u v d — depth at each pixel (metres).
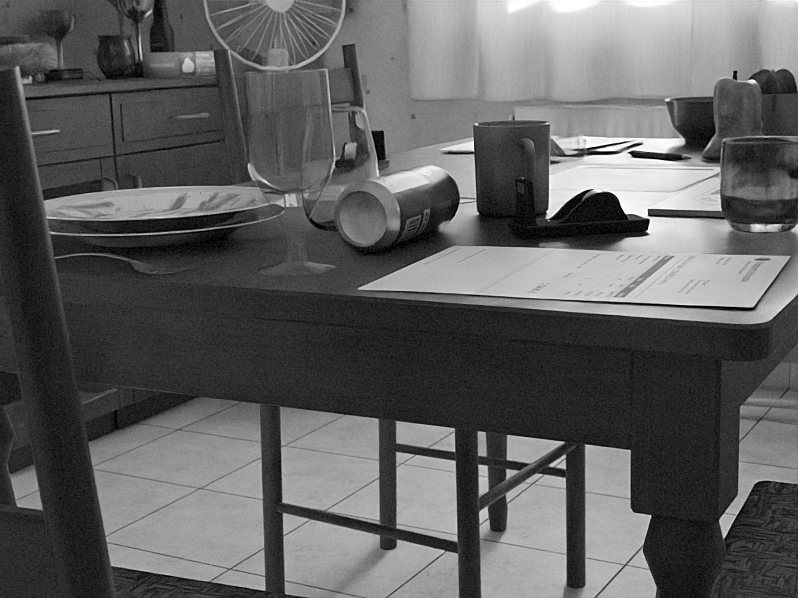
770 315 0.845
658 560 0.926
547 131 1.334
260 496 2.695
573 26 3.293
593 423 0.948
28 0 3.350
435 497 2.654
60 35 3.337
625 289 0.940
